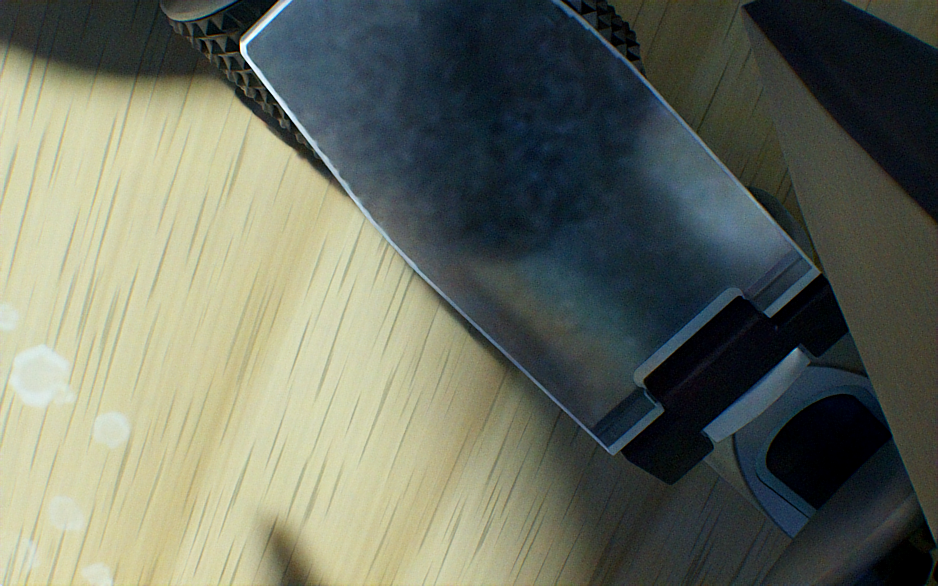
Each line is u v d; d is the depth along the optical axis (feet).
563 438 0.680
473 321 0.500
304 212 0.612
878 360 0.229
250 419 0.647
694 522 0.713
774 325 0.528
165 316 0.620
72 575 0.665
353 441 0.661
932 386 0.198
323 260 0.623
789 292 0.514
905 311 0.197
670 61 0.613
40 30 0.562
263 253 0.617
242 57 0.487
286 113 0.505
